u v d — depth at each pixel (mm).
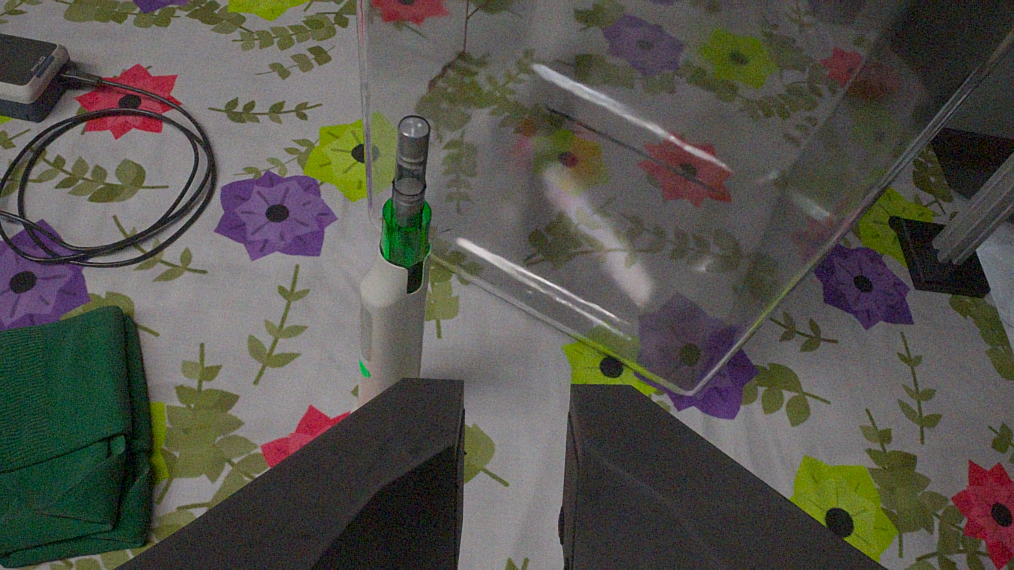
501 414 432
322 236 483
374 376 358
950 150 1832
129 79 537
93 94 523
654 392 455
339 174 515
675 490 81
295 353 434
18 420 367
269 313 446
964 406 484
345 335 445
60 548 345
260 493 77
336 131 537
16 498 351
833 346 496
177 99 532
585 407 101
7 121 498
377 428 93
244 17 594
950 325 523
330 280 465
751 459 439
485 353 453
